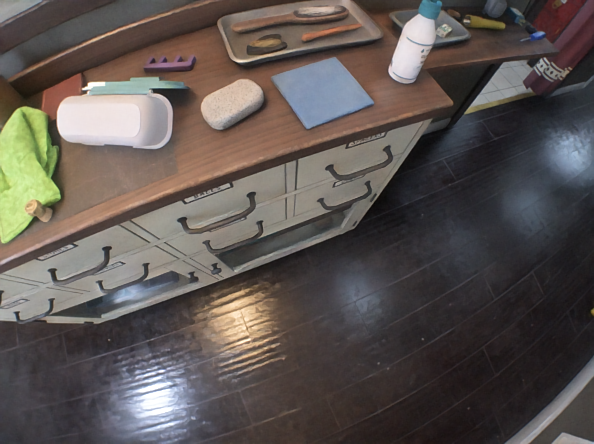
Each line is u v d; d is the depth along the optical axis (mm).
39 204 287
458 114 1332
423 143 1390
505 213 1246
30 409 815
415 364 979
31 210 278
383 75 426
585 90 1761
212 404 907
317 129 375
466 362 975
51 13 319
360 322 1044
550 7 1387
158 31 434
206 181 346
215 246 629
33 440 761
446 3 634
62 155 353
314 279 1108
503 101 1571
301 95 389
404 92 412
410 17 570
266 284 1095
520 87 1657
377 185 698
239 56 432
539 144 1446
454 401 914
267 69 422
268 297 1076
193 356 975
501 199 1277
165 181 339
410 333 1027
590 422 636
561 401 838
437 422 883
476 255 1158
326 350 1001
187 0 429
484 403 903
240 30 447
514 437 824
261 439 862
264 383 947
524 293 1086
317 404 920
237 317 1041
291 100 384
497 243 1182
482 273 1125
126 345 972
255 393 931
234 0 440
